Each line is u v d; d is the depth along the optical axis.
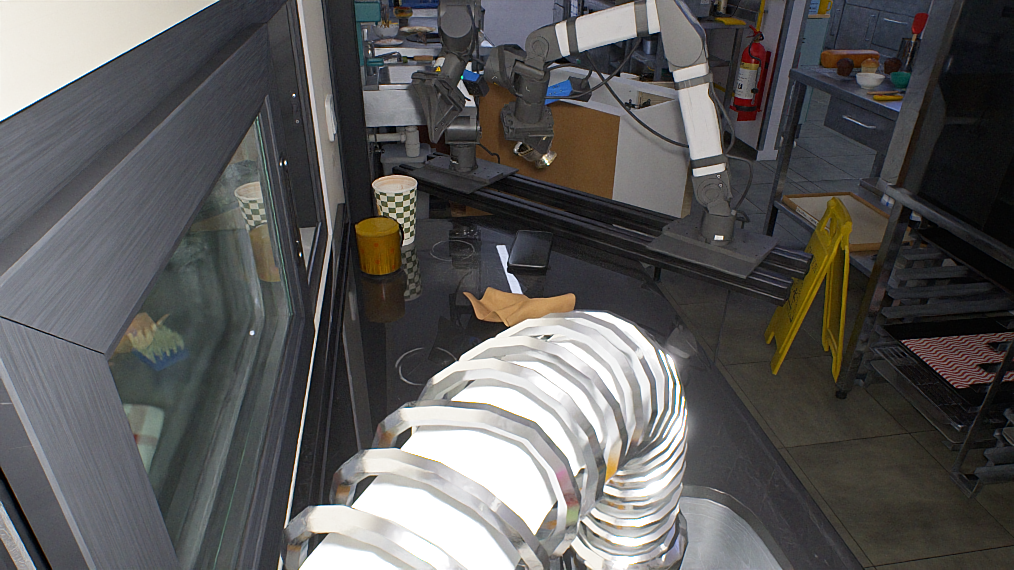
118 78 0.367
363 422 0.887
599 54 5.627
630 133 2.442
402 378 0.972
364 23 2.735
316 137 1.193
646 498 0.158
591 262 1.303
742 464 0.829
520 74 1.223
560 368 0.097
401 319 1.112
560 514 0.081
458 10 1.200
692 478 0.807
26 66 0.258
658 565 0.173
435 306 1.150
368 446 0.848
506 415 0.078
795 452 2.114
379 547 0.065
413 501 0.072
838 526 1.860
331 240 1.267
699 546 0.843
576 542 0.179
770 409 2.297
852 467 2.060
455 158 1.575
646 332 0.128
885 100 2.573
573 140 2.570
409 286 1.210
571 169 2.629
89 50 0.312
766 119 4.487
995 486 1.999
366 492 0.077
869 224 3.049
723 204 1.201
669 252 1.242
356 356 1.018
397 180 1.362
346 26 2.498
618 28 1.134
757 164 4.560
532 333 0.106
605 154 2.473
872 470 2.050
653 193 2.703
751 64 4.331
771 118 4.491
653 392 0.109
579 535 0.183
